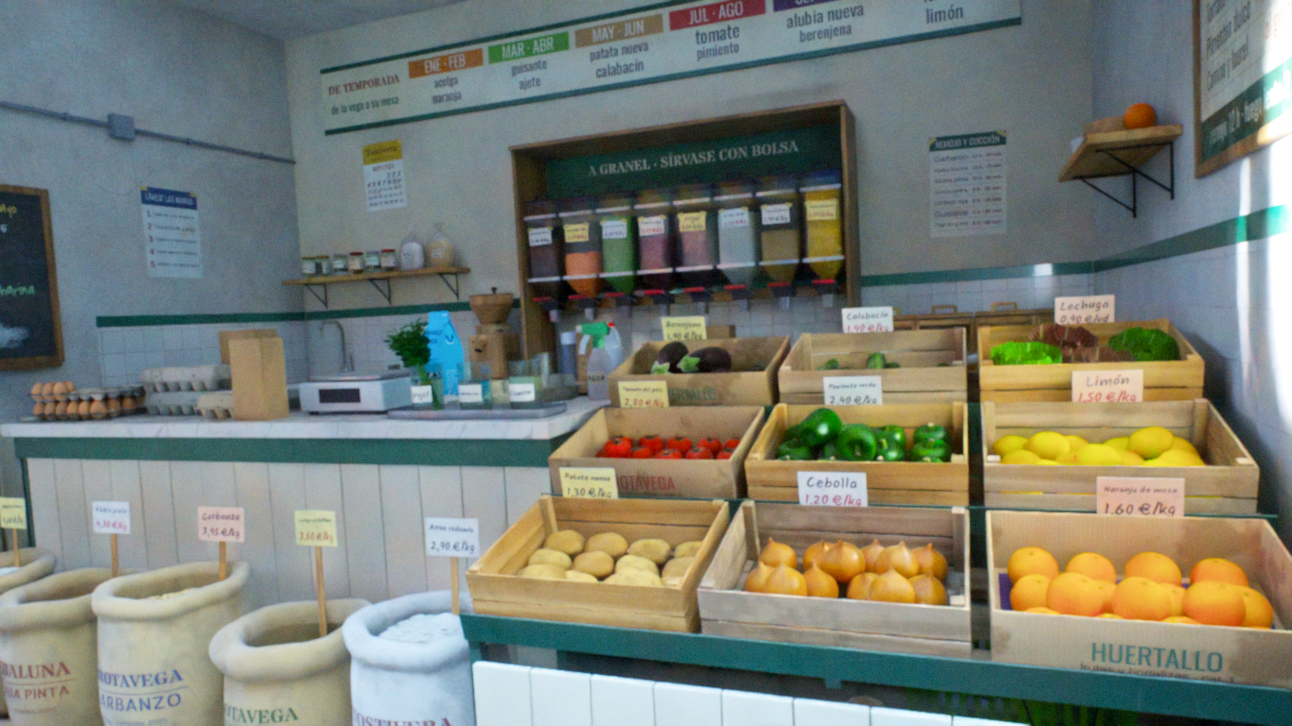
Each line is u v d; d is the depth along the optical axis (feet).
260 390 7.240
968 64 11.347
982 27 11.212
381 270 15.071
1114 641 3.634
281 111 15.347
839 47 11.890
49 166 11.436
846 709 4.083
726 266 11.761
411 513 6.813
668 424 6.447
